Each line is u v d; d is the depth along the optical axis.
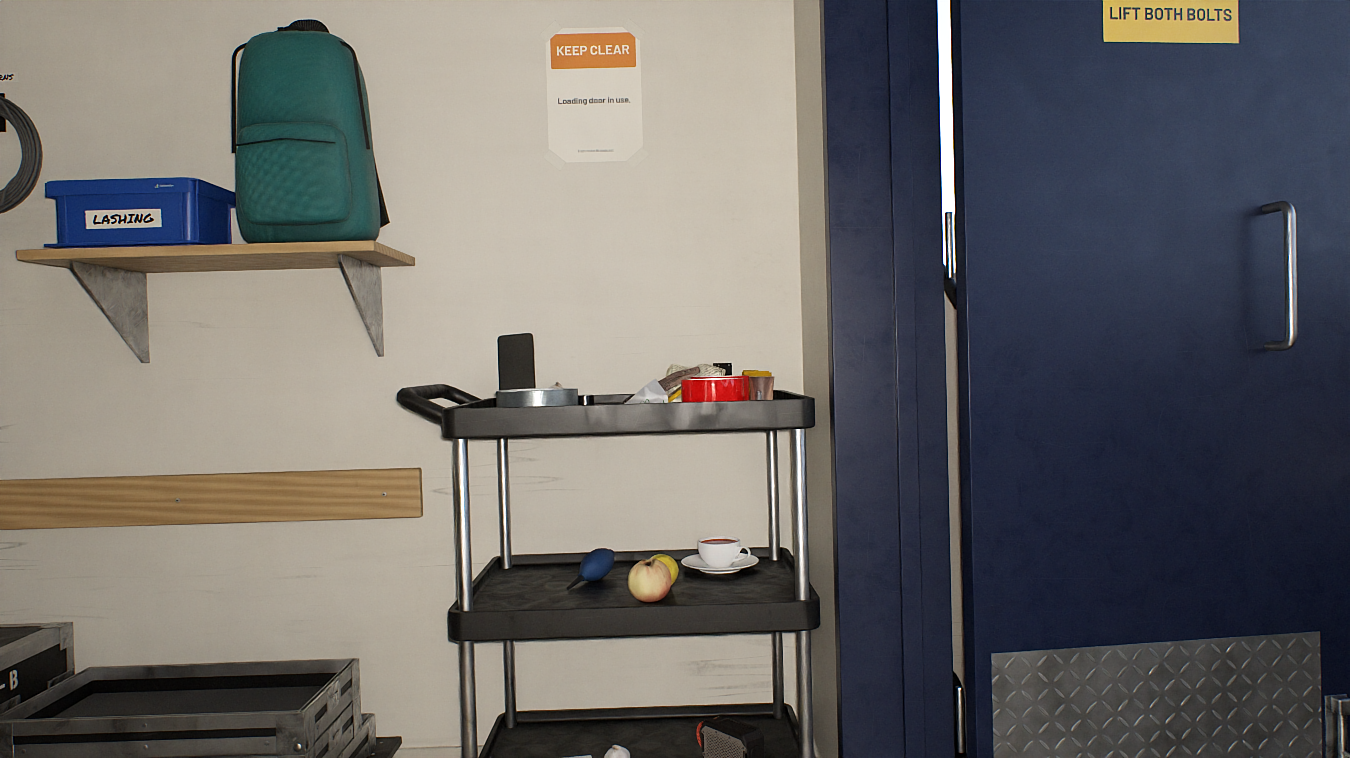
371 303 2.028
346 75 1.872
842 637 1.732
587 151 2.106
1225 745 1.726
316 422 2.111
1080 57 1.677
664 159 2.111
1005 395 1.669
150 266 1.969
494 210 2.108
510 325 2.113
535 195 2.109
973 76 1.654
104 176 2.096
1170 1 1.695
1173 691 1.713
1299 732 1.743
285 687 1.900
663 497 2.124
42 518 2.085
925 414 1.727
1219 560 1.722
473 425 1.617
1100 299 1.688
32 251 1.800
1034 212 1.671
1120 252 1.691
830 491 1.808
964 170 1.655
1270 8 1.718
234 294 2.104
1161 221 1.699
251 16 2.094
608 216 2.112
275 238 1.881
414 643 2.123
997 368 1.667
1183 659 1.714
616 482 2.122
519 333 2.114
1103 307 1.689
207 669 1.903
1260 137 1.720
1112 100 1.685
